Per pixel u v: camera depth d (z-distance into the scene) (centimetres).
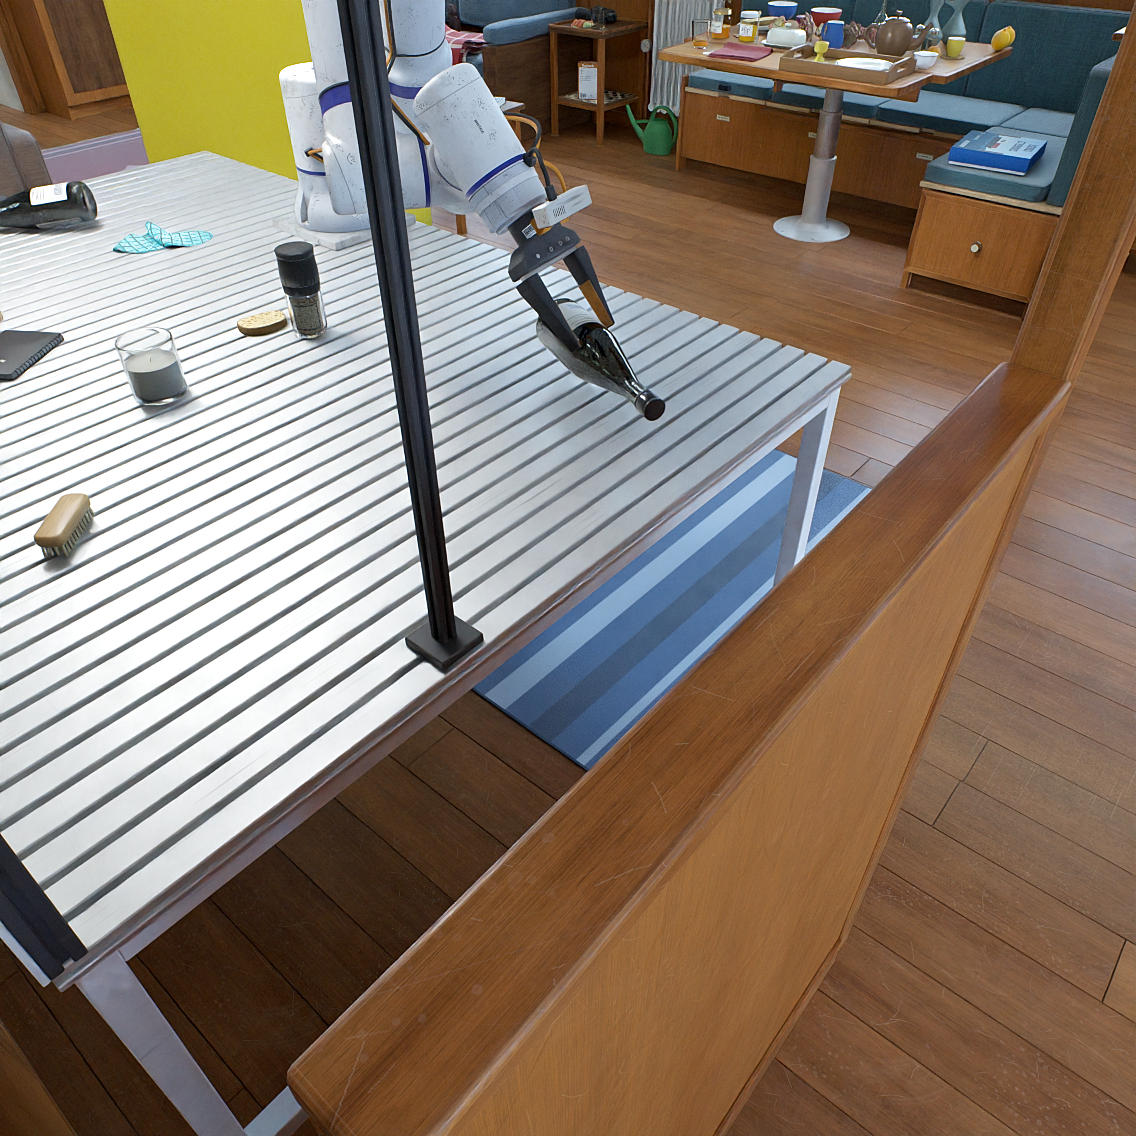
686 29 472.3
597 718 182.6
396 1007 35.8
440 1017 35.5
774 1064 132.1
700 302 340.1
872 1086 129.8
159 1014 79.8
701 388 136.2
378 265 67.3
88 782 80.8
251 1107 128.0
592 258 374.6
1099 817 164.5
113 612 98.2
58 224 188.5
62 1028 136.8
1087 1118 126.4
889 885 154.2
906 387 288.7
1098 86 277.4
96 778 81.2
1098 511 236.8
